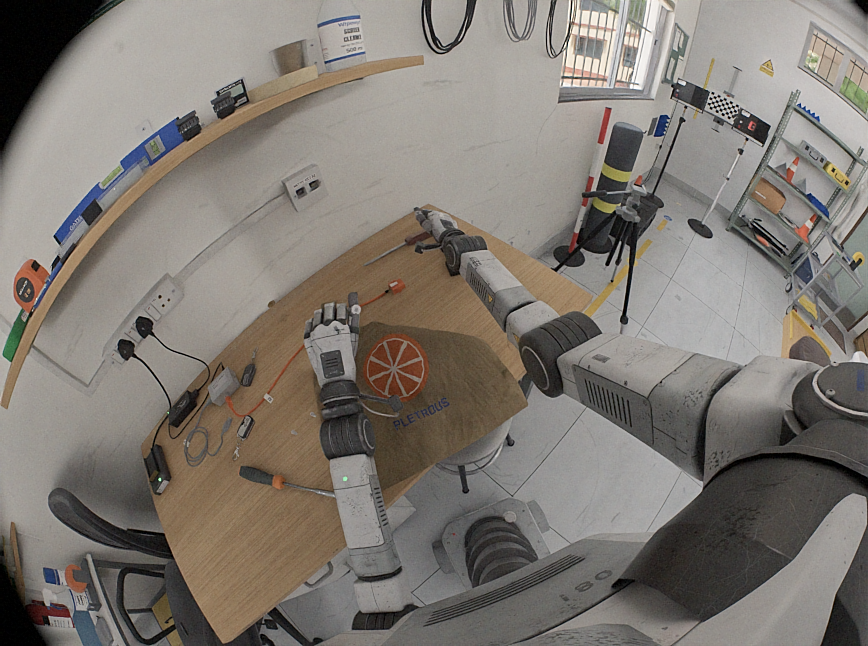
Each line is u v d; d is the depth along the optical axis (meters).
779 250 1.942
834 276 1.304
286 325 0.625
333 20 0.205
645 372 0.216
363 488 0.362
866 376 0.059
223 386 0.507
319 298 0.664
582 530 1.046
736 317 1.617
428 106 0.604
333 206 0.636
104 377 0.302
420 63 0.310
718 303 1.673
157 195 0.267
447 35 0.444
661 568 0.064
